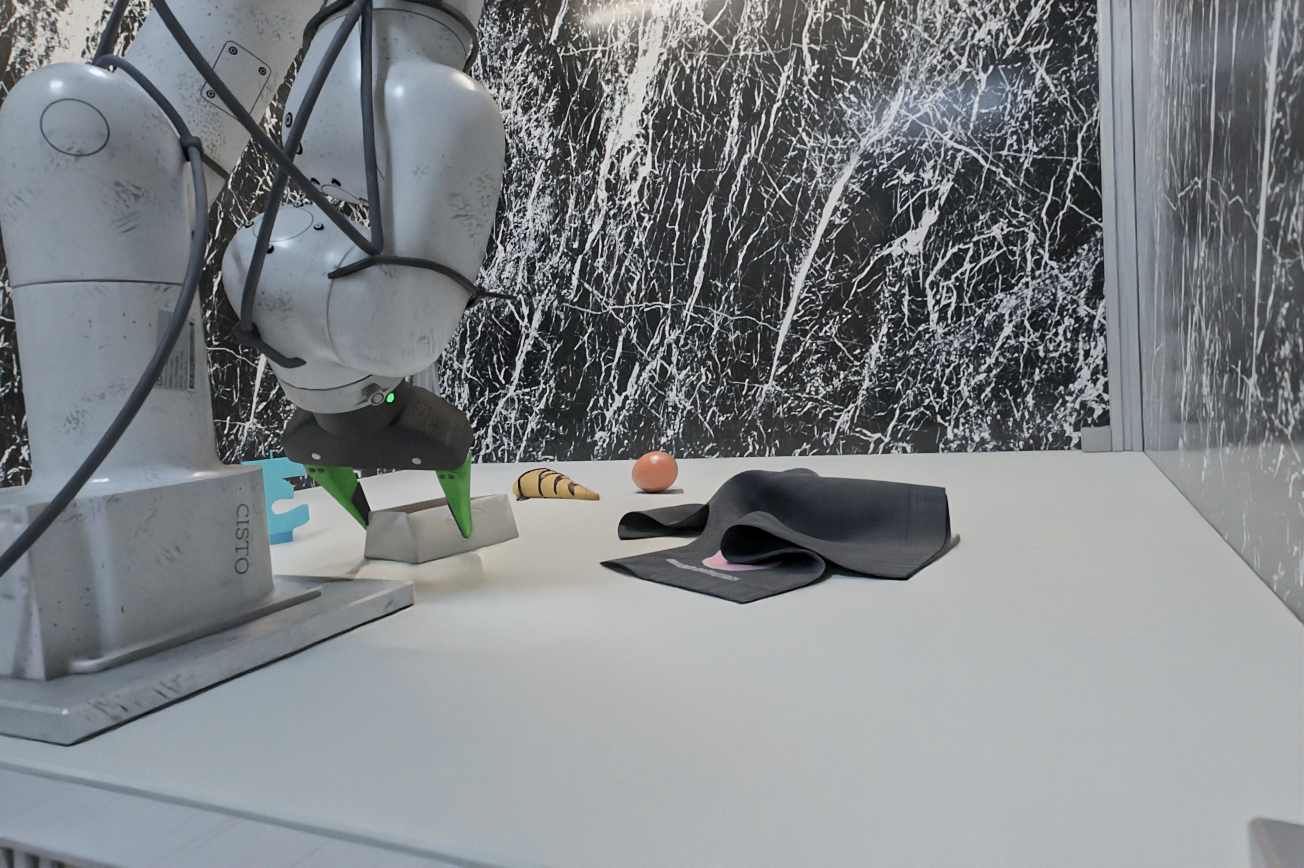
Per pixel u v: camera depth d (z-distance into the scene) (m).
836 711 0.302
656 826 0.234
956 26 1.021
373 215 0.418
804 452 1.143
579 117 1.246
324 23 0.462
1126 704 0.293
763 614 0.426
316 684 0.371
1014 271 1.015
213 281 1.062
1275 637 0.349
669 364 1.217
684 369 1.208
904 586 0.460
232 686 0.377
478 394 1.365
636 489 0.927
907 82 1.049
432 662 0.388
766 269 1.144
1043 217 0.997
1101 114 0.941
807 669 0.345
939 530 0.547
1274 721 0.274
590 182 1.247
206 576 0.414
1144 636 0.359
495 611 0.468
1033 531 0.576
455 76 0.450
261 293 0.436
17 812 0.281
